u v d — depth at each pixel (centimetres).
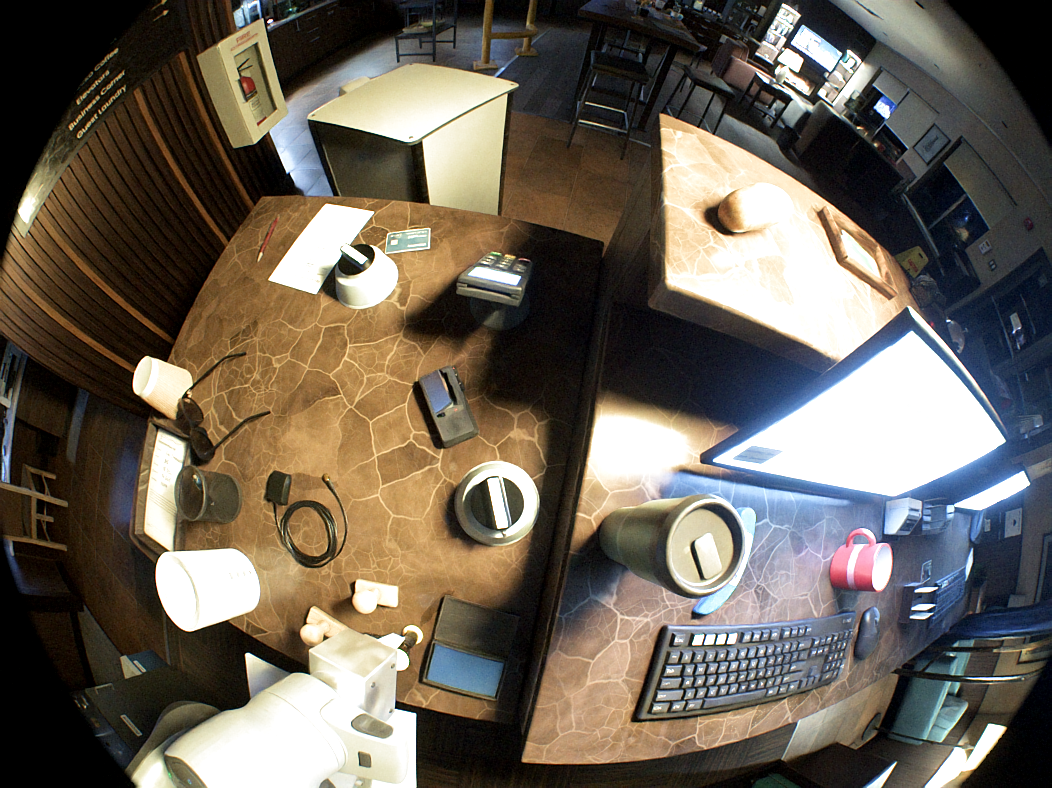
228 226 117.5
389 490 45.5
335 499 43.6
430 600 41.8
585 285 60.6
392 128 58.7
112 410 91.7
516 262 51.7
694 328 49.6
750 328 27.9
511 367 53.8
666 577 21.9
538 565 45.7
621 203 180.5
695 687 32.3
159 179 56.8
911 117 178.0
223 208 106.3
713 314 27.6
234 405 44.0
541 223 165.6
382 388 49.6
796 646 34.6
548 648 34.0
